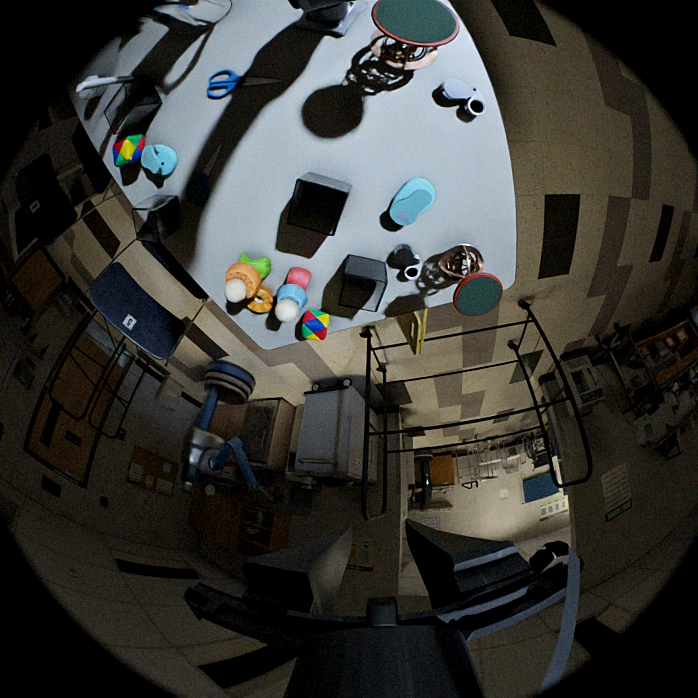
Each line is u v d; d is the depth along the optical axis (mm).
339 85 177
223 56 93
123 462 1678
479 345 1737
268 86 167
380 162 283
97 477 1202
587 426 1462
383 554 1637
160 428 2443
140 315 667
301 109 209
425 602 1130
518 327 1529
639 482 677
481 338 1668
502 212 317
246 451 2342
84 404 1349
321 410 2042
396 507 1934
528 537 2921
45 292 743
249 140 242
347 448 1712
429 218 355
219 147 238
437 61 123
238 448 1457
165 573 1022
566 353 1735
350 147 265
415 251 413
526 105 388
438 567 61
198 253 417
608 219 645
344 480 1876
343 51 124
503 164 244
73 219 294
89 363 1526
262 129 230
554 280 1132
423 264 435
